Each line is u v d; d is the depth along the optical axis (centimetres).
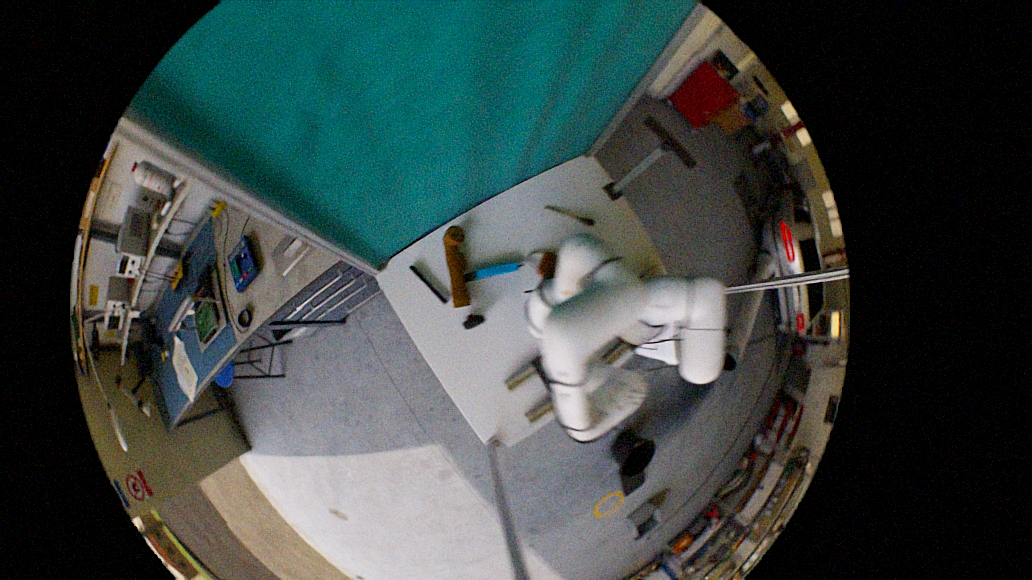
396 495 146.3
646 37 13.4
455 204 59.1
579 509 145.5
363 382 149.5
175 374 63.6
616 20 11.0
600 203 67.2
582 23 13.3
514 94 28.6
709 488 143.1
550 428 148.6
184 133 6.2
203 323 61.6
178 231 58.4
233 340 64.5
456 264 61.8
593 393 37.3
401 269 66.3
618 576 138.4
